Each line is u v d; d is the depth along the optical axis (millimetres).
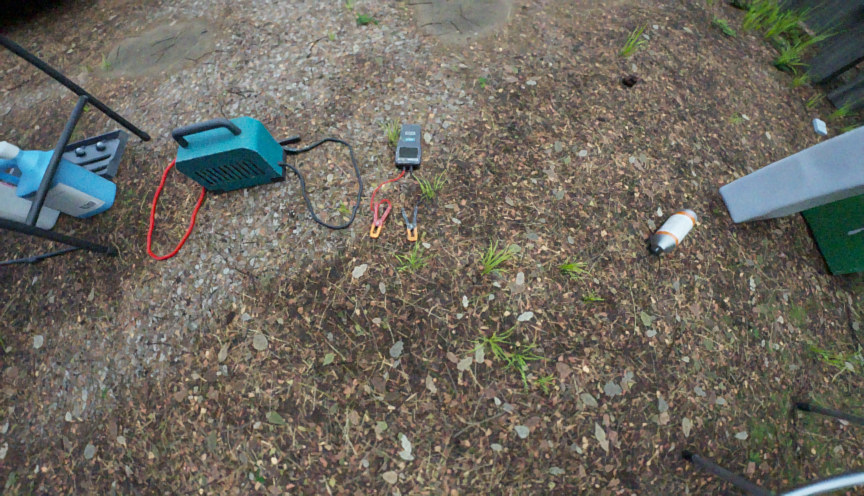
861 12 945
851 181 429
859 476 331
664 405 552
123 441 507
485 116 817
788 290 636
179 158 564
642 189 738
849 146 425
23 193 510
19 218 596
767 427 521
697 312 622
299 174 733
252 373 574
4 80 950
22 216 600
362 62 895
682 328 609
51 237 493
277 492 495
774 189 583
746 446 510
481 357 591
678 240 620
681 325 611
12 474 466
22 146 807
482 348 597
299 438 533
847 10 981
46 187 488
